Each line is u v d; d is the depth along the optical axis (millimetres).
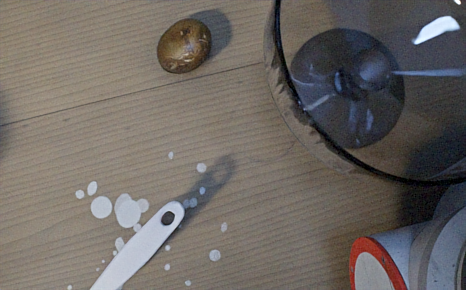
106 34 483
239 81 486
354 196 478
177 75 482
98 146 468
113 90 476
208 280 459
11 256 449
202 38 446
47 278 449
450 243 246
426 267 251
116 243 457
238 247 464
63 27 481
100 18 485
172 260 459
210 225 466
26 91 471
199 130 477
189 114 478
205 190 470
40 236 454
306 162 479
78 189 462
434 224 281
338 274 467
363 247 325
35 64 475
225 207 469
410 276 270
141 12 488
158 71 482
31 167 462
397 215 478
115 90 476
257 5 497
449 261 241
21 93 470
